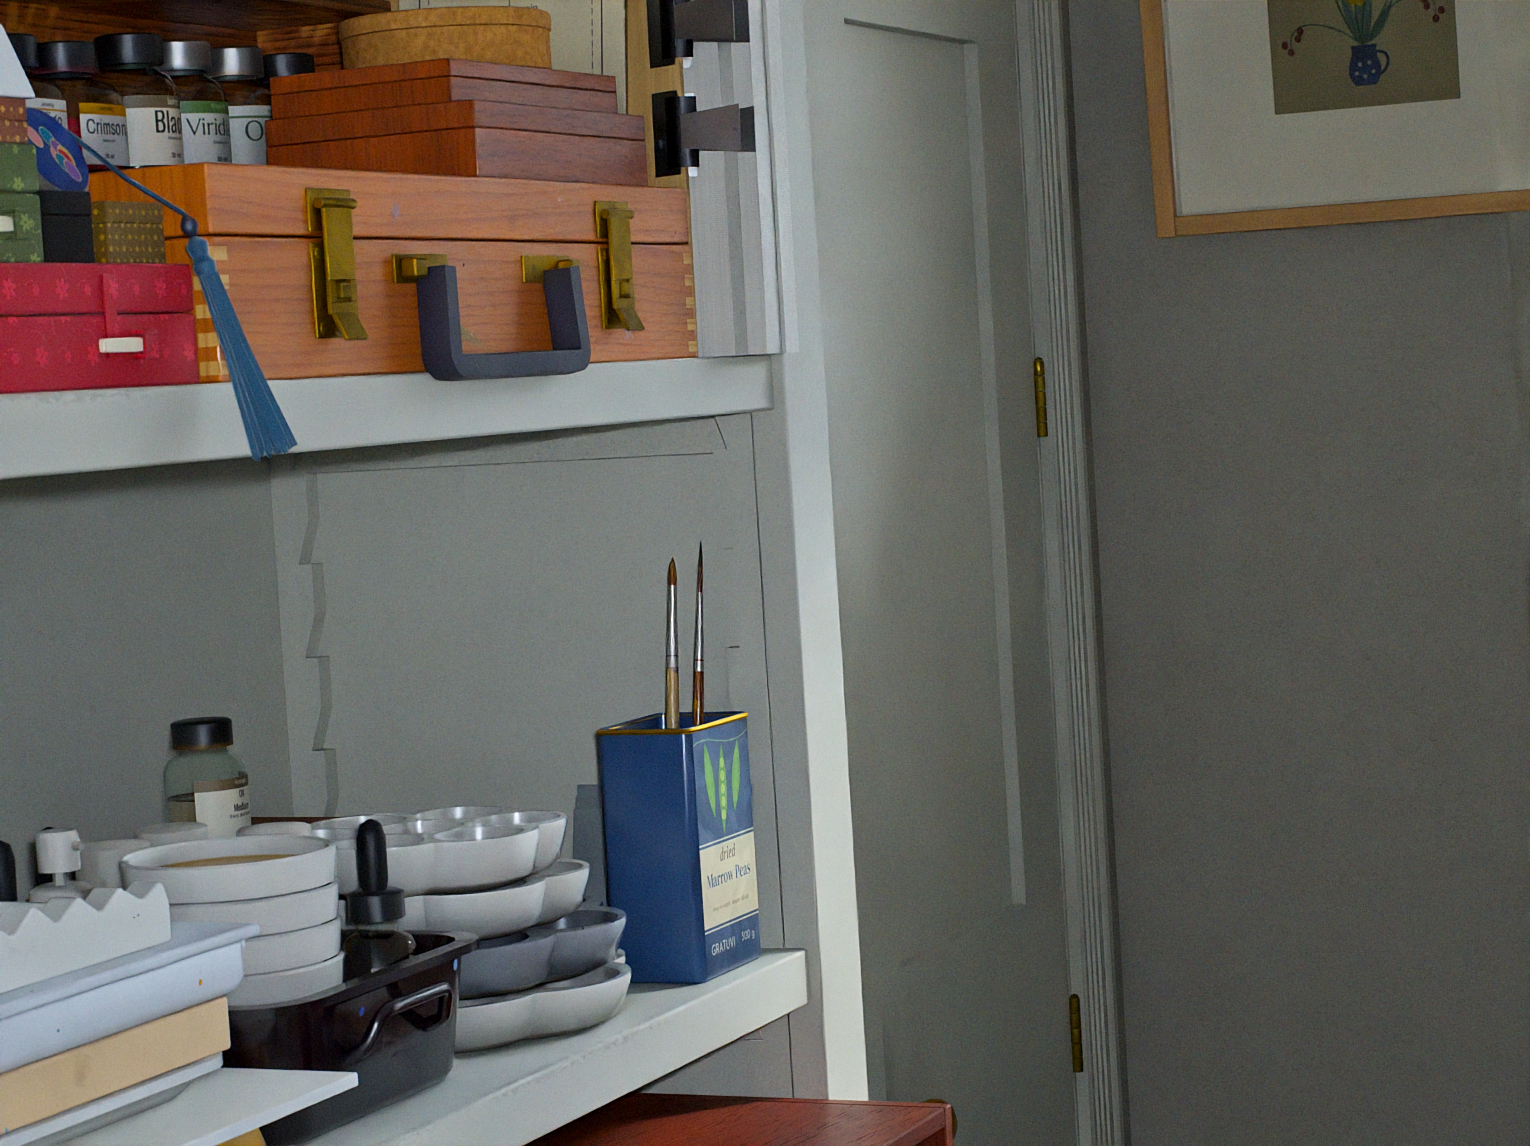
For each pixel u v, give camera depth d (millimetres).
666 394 1571
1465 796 2796
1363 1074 2850
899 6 2521
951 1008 2554
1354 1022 2850
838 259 2398
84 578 1653
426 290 1365
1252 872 2875
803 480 1699
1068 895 2801
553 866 1571
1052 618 2787
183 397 1207
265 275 1266
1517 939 2788
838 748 1730
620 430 1722
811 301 1716
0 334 1124
